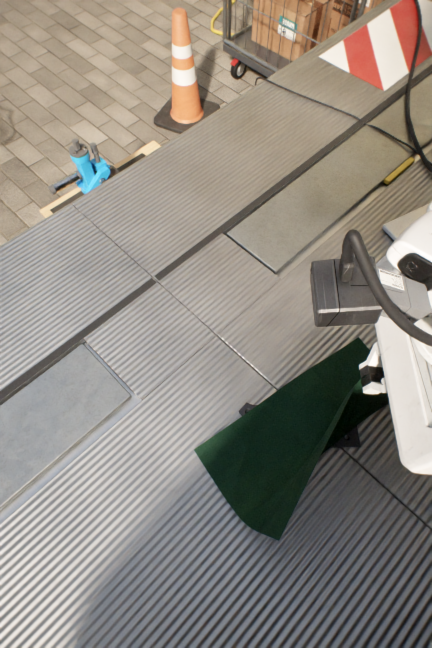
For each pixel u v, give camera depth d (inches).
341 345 23.64
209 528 19.29
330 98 34.04
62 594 18.17
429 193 29.07
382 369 17.22
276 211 28.48
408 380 14.32
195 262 26.45
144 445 21.06
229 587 18.23
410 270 12.12
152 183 29.73
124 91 89.72
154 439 21.20
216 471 20.35
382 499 19.84
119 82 91.16
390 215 28.17
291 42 80.98
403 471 20.43
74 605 17.98
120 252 26.85
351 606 17.91
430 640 17.41
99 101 88.16
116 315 24.64
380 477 20.30
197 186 29.58
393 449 20.92
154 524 19.38
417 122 32.60
